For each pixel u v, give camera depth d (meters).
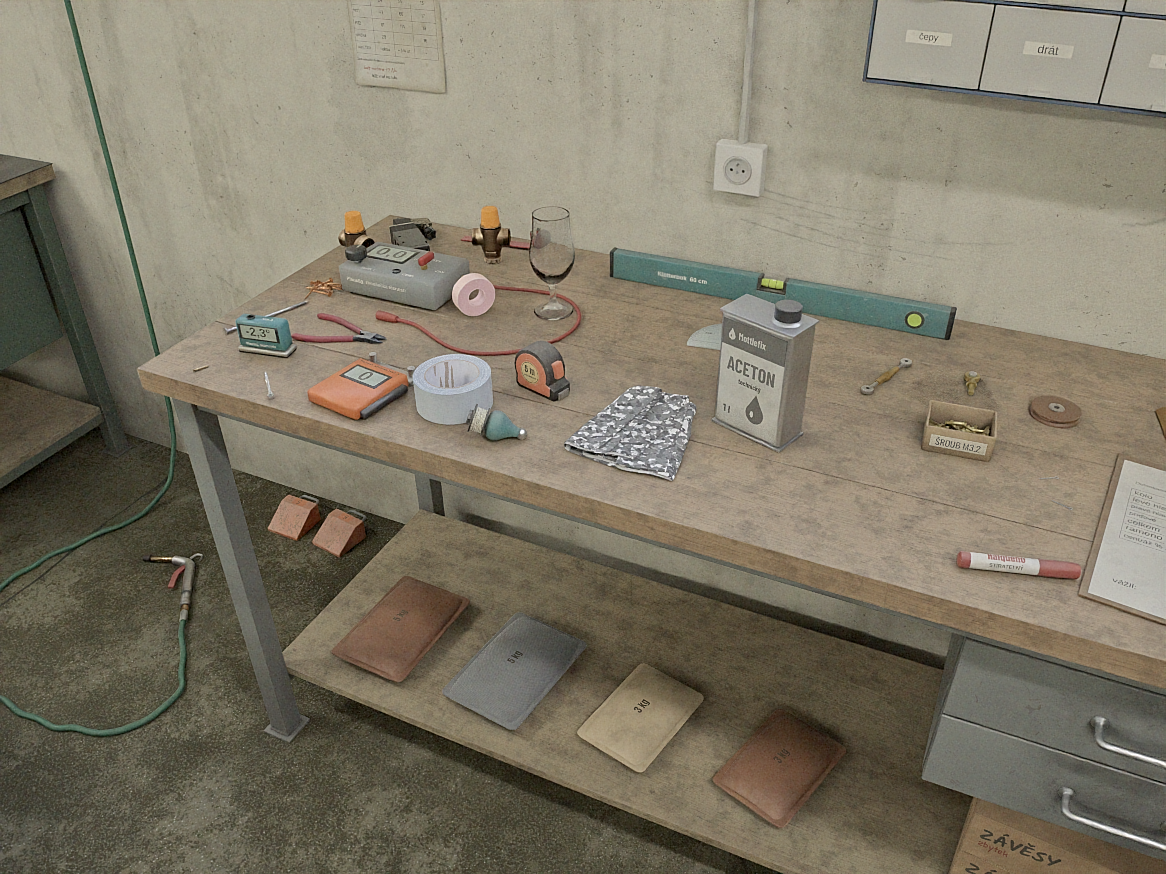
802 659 1.954
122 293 2.604
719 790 1.703
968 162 1.494
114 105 2.242
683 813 1.666
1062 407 1.358
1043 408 1.359
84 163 2.395
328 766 1.954
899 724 1.815
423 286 1.624
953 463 1.273
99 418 2.785
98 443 2.922
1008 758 1.192
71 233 2.565
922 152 1.517
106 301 2.654
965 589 1.077
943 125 1.482
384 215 2.062
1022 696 1.132
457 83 1.816
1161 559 1.105
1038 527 1.164
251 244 2.285
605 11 1.619
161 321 2.592
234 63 2.021
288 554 2.493
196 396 1.476
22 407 2.780
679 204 1.749
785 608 2.153
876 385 1.429
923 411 1.378
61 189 2.488
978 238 1.548
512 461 1.290
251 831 1.831
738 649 1.979
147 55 2.115
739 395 1.303
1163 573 1.086
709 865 1.765
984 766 1.217
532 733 1.811
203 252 2.374
